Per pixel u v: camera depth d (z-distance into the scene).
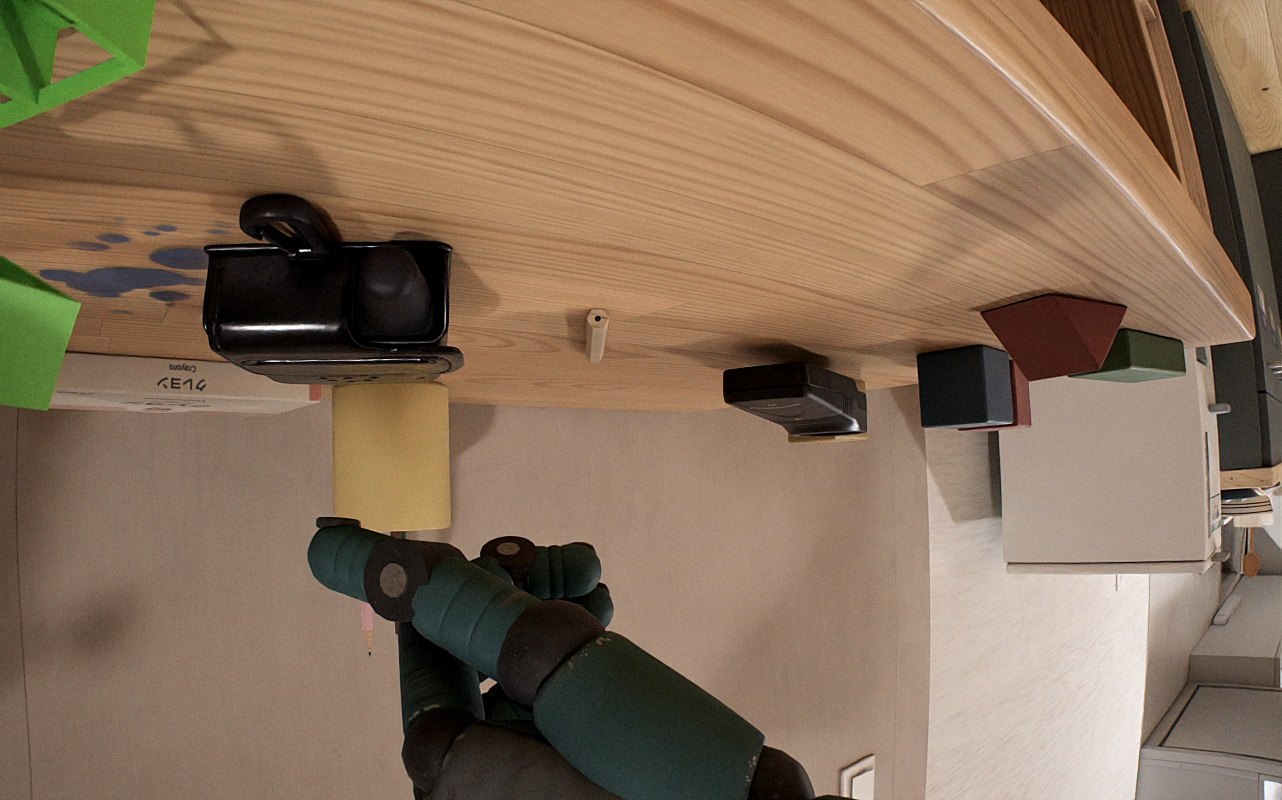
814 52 0.107
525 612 0.142
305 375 0.225
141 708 0.410
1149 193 0.169
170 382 0.326
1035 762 1.272
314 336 0.183
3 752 0.352
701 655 0.732
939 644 1.032
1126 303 0.281
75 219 0.145
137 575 0.423
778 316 0.303
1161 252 0.206
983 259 0.222
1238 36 1.138
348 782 0.498
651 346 0.364
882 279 0.247
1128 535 0.938
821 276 0.242
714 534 0.757
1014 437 1.083
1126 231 0.188
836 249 0.212
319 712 0.492
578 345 0.354
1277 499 3.521
